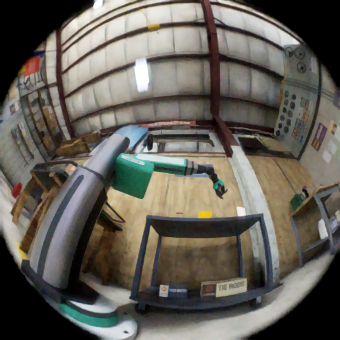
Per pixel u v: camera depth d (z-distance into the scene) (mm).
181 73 2874
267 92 2627
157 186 1747
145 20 1357
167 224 800
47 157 2997
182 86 3192
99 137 3157
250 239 979
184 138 2440
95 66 2532
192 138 2418
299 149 1801
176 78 3062
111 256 949
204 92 3304
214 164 2023
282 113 2274
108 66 2650
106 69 2742
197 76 2891
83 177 426
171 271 854
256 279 576
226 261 859
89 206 398
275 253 600
